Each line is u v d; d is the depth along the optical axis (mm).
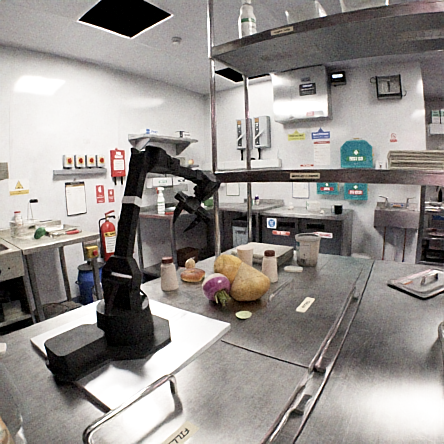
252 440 302
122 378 450
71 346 454
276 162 3535
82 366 455
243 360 483
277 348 516
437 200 3963
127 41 2206
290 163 3531
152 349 536
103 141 2816
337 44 920
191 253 3396
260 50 1018
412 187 2722
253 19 1044
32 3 1366
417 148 2622
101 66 2650
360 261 1135
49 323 657
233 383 420
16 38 1738
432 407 334
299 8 1767
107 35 2039
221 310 765
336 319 617
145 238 3430
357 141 2982
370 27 760
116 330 533
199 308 780
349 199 3069
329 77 3006
